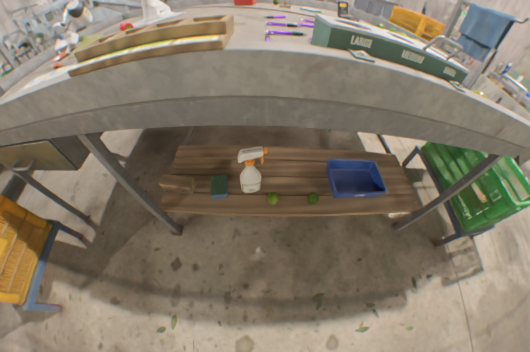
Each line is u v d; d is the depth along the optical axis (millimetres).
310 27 606
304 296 686
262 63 206
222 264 754
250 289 699
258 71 215
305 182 778
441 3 2124
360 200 735
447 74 218
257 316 635
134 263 713
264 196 732
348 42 210
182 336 561
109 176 989
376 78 212
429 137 293
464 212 639
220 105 258
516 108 288
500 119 222
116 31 810
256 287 705
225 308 647
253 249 802
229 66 208
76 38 586
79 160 382
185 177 707
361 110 259
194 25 180
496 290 583
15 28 1806
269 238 835
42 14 1259
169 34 185
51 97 199
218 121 283
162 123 280
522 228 807
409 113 253
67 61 516
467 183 454
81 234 739
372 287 697
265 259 777
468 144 296
